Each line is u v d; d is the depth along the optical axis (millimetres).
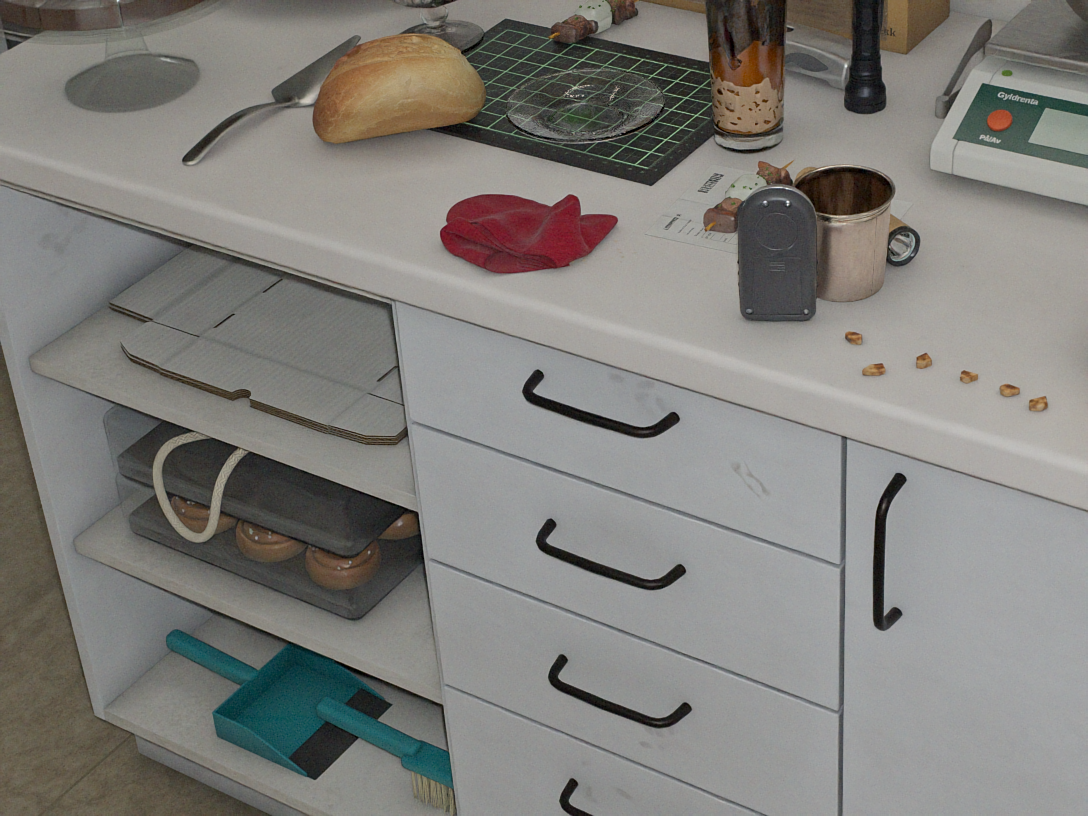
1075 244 1654
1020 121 1714
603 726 1921
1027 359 1528
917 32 1957
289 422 2077
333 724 2332
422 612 2197
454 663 2000
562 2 2100
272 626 2206
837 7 1965
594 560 1812
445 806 2287
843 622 1692
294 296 2251
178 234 1939
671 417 1664
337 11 2120
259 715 2433
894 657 1668
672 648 1813
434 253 1712
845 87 1864
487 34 2043
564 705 1938
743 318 1599
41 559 2904
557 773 1996
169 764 2546
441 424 1835
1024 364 1523
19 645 2757
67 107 1982
